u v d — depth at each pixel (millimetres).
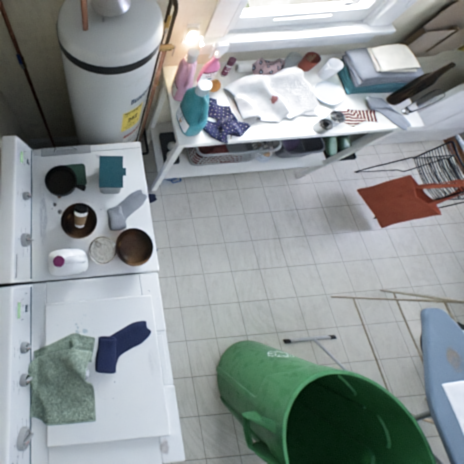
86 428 967
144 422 971
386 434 1200
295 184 2261
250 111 1419
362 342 1863
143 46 927
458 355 1081
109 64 939
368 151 2356
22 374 968
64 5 993
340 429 1415
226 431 1706
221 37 1379
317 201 2209
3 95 1697
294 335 1883
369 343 1757
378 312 1925
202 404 1755
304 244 2093
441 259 2043
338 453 1353
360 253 2065
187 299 1970
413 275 2007
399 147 2366
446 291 1966
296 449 1485
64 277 1163
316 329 1894
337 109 1457
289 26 1399
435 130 2171
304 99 1449
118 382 1013
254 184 2266
